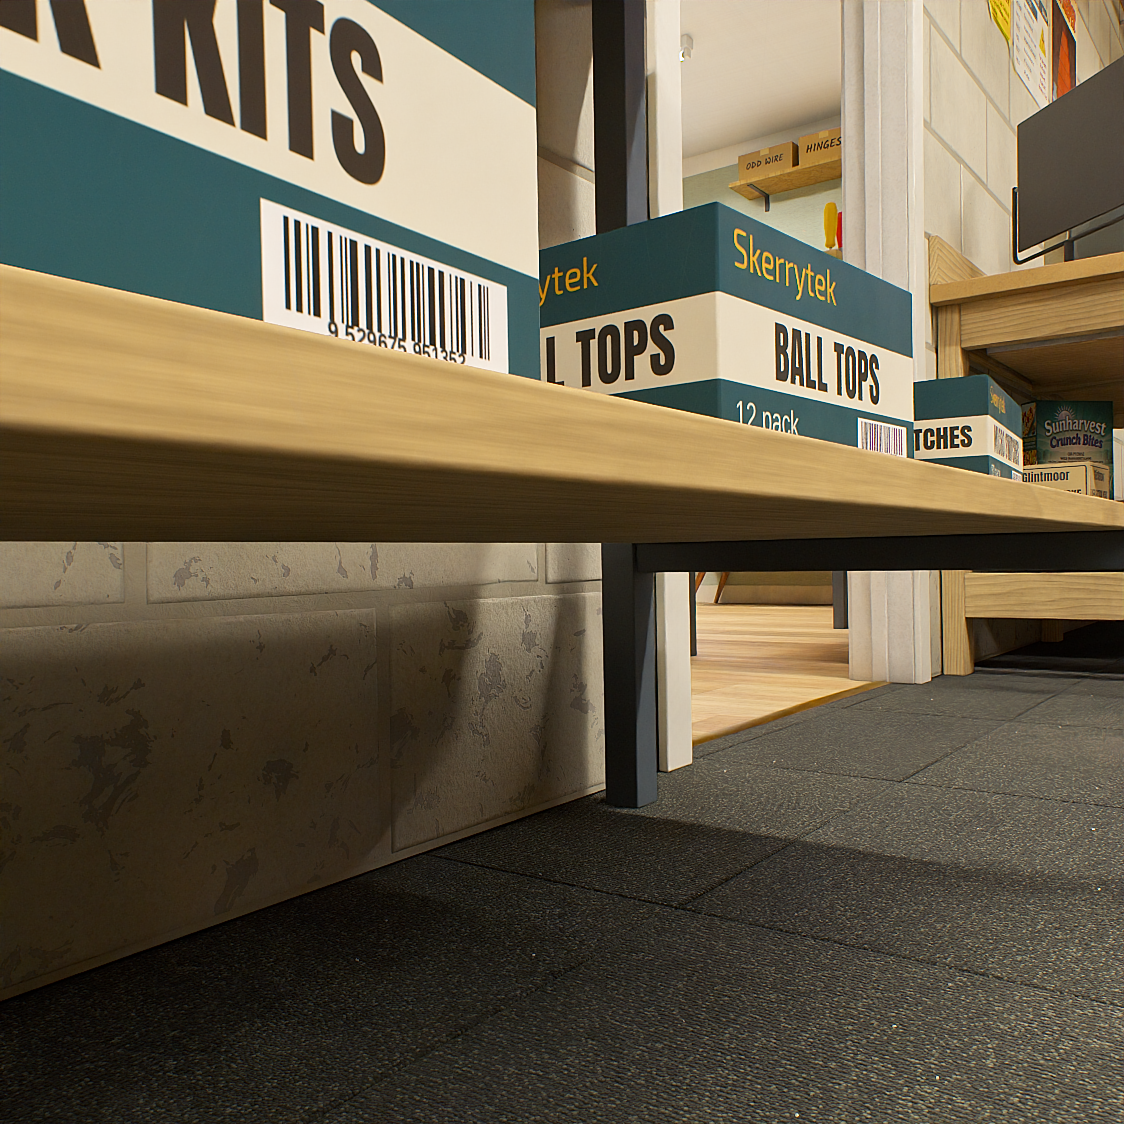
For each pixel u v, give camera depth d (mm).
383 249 206
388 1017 584
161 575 707
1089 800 1063
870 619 2061
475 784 966
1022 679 2058
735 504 286
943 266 2145
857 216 2069
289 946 695
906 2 2018
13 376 109
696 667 2372
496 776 991
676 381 337
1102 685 1952
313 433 141
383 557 875
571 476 190
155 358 122
